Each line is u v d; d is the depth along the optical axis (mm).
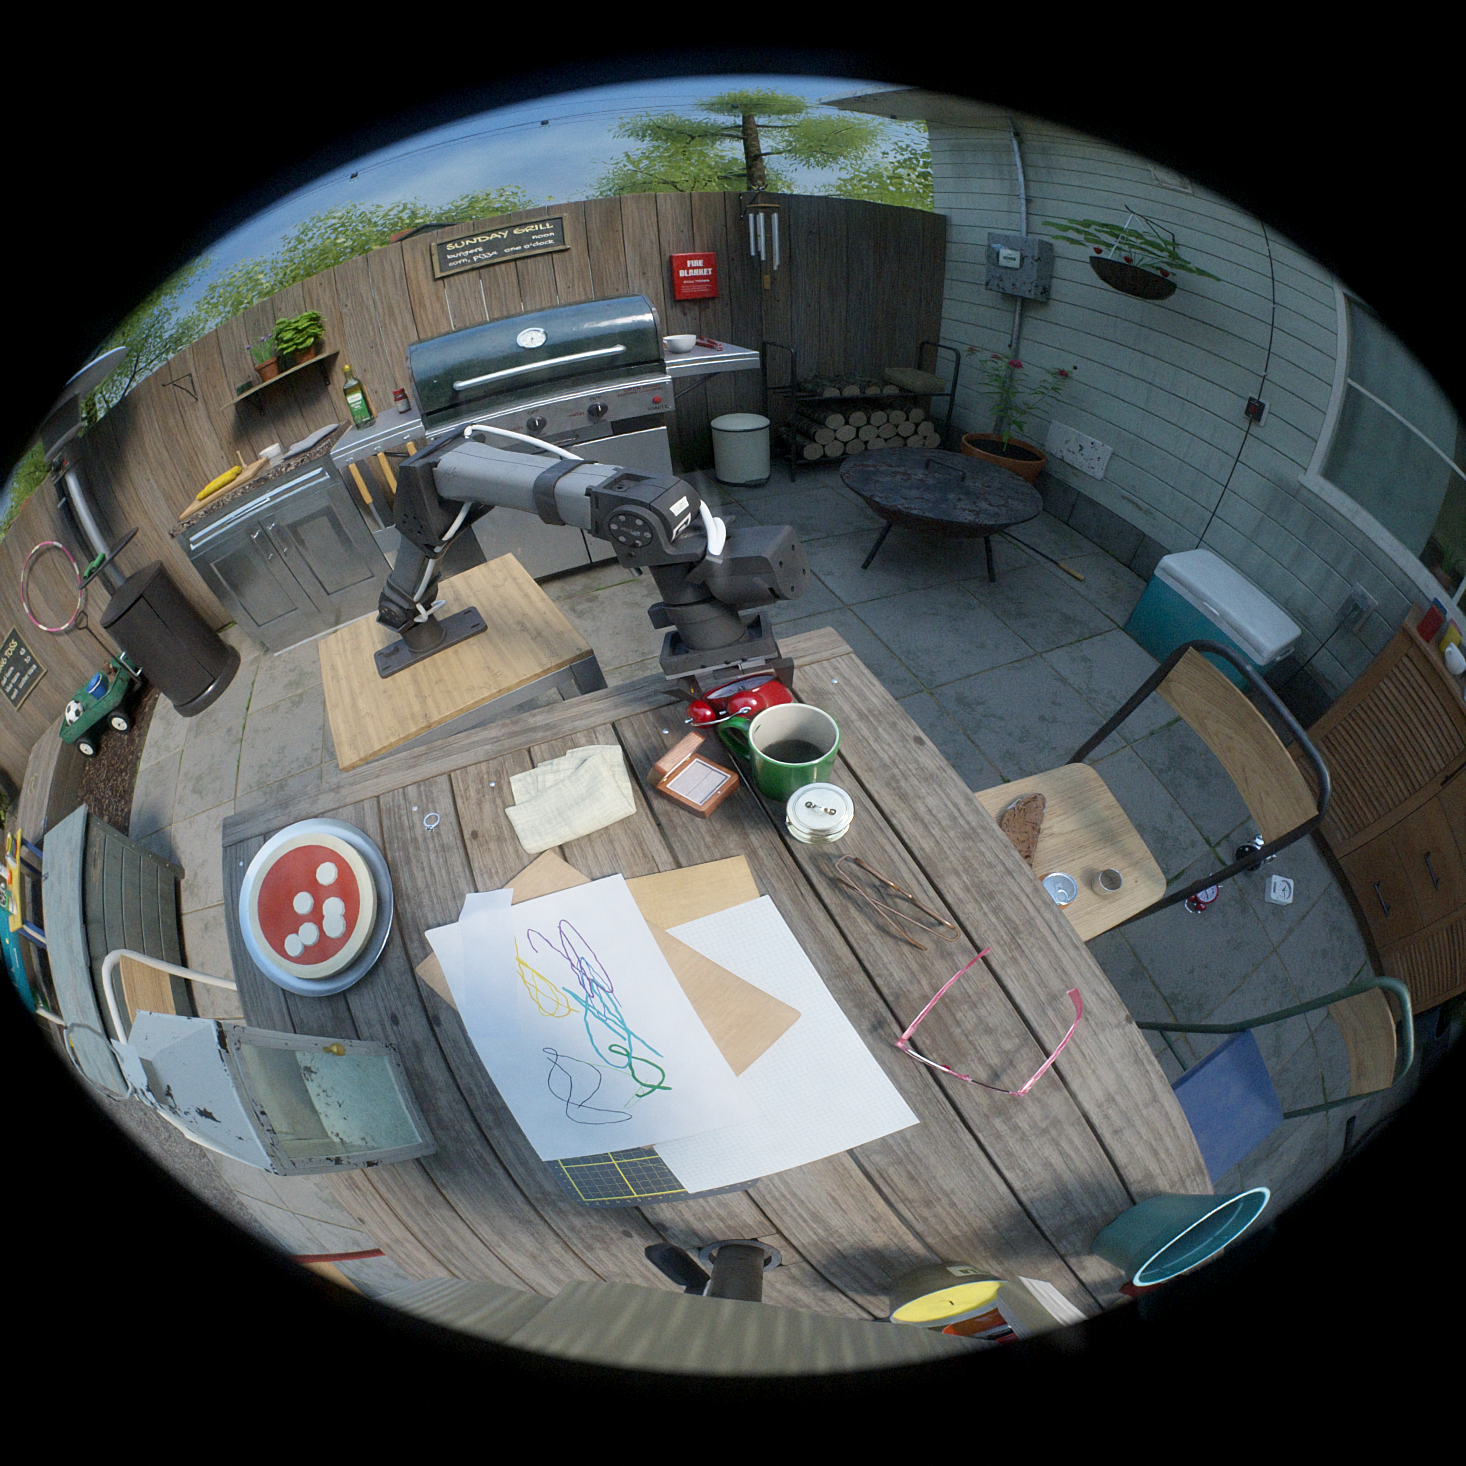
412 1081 364
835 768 594
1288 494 1101
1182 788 1341
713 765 571
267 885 477
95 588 1224
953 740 1479
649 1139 340
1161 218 457
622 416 1370
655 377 1307
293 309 863
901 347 2157
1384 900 802
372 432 1151
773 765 495
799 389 2131
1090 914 728
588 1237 254
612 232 1194
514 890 501
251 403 1133
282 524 1350
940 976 446
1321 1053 660
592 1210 283
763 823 555
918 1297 138
